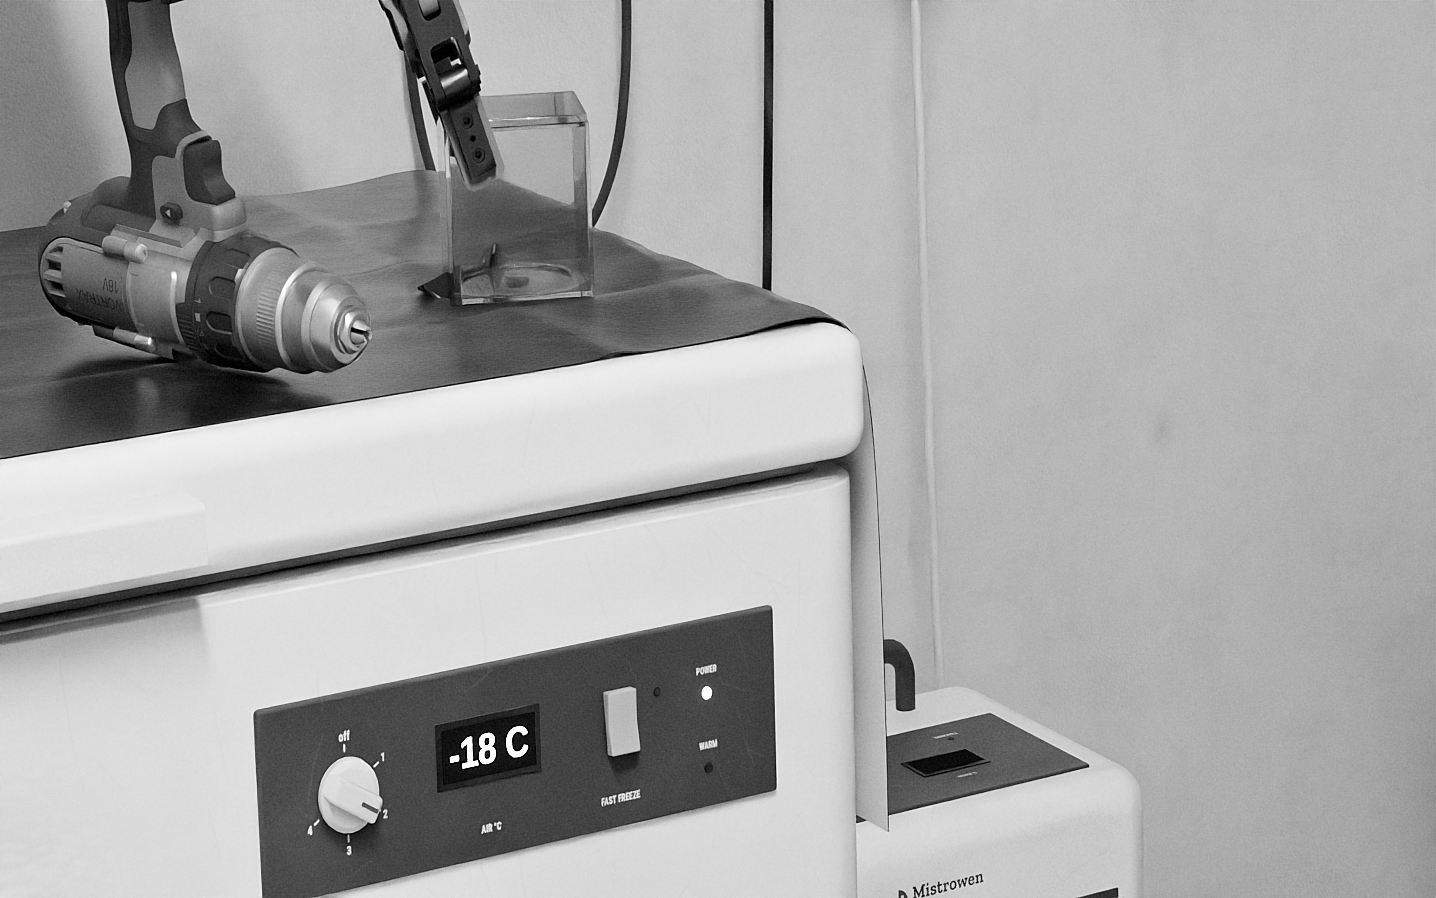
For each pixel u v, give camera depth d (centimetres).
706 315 186.6
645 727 181.4
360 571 173.6
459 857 177.4
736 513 182.6
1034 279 271.8
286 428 170.3
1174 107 275.8
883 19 262.3
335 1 241.6
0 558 160.6
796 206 261.0
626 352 180.0
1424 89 287.2
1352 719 292.9
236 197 178.3
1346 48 282.9
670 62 254.4
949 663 273.1
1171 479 280.7
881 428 267.2
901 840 227.1
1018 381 272.4
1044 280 272.3
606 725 180.0
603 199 247.0
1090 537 277.7
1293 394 285.2
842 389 184.1
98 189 183.0
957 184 267.3
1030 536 275.0
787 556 184.4
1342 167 284.4
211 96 238.3
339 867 174.3
